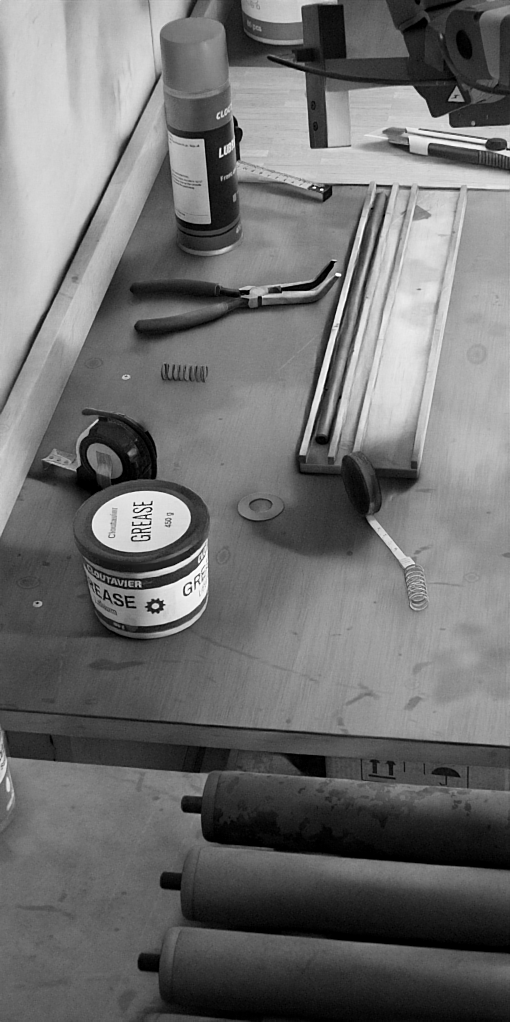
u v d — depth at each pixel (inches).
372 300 74.76
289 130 86.93
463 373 71.57
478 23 59.43
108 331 75.01
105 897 52.99
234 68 92.20
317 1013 47.96
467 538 64.18
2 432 66.12
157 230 80.81
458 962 47.58
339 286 76.66
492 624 60.85
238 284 77.16
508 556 63.36
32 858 54.23
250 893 50.11
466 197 81.07
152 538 59.79
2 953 51.61
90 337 74.75
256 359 72.97
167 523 60.32
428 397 69.22
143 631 60.84
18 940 51.94
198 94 74.70
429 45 62.48
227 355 73.28
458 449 67.99
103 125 78.85
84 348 74.18
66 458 68.16
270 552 64.16
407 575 62.09
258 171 83.35
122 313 75.96
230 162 77.08
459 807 51.67
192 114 75.13
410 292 75.32
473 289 76.00
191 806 53.35
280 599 62.31
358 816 51.90
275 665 59.92
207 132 75.65
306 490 66.63
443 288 74.76
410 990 47.32
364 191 82.46
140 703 58.92
